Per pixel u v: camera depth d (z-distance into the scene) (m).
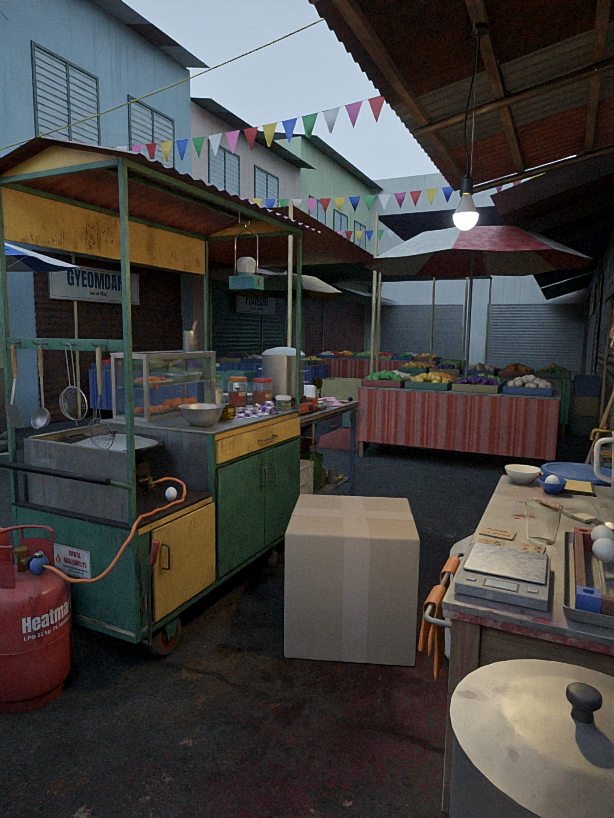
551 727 0.656
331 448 6.083
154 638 2.083
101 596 1.980
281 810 1.465
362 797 1.509
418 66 2.044
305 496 2.532
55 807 1.465
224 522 2.365
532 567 1.041
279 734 1.743
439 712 1.855
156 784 1.544
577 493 1.635
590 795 0.570
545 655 0.921
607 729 0.652
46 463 2.075
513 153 3.005
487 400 5.079
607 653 0.863
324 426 3.386
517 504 1.535
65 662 1.896
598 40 1.988
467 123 2.624
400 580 2.060
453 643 0.975
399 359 11.845
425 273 6.856
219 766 1.611
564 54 2.150
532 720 0.669
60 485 2.053
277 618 2.454
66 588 1.898
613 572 1.013
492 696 0.722
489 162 3.222
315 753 1.666
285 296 10.334
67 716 1.812
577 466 2.296
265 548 2.750
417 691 1.963
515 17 1.830
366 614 2.092
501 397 5.023
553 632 0.893
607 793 0.571
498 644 0.954
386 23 1.769
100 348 1.809
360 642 2.109
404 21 1.761
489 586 0.974
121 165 1.721
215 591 2.704
